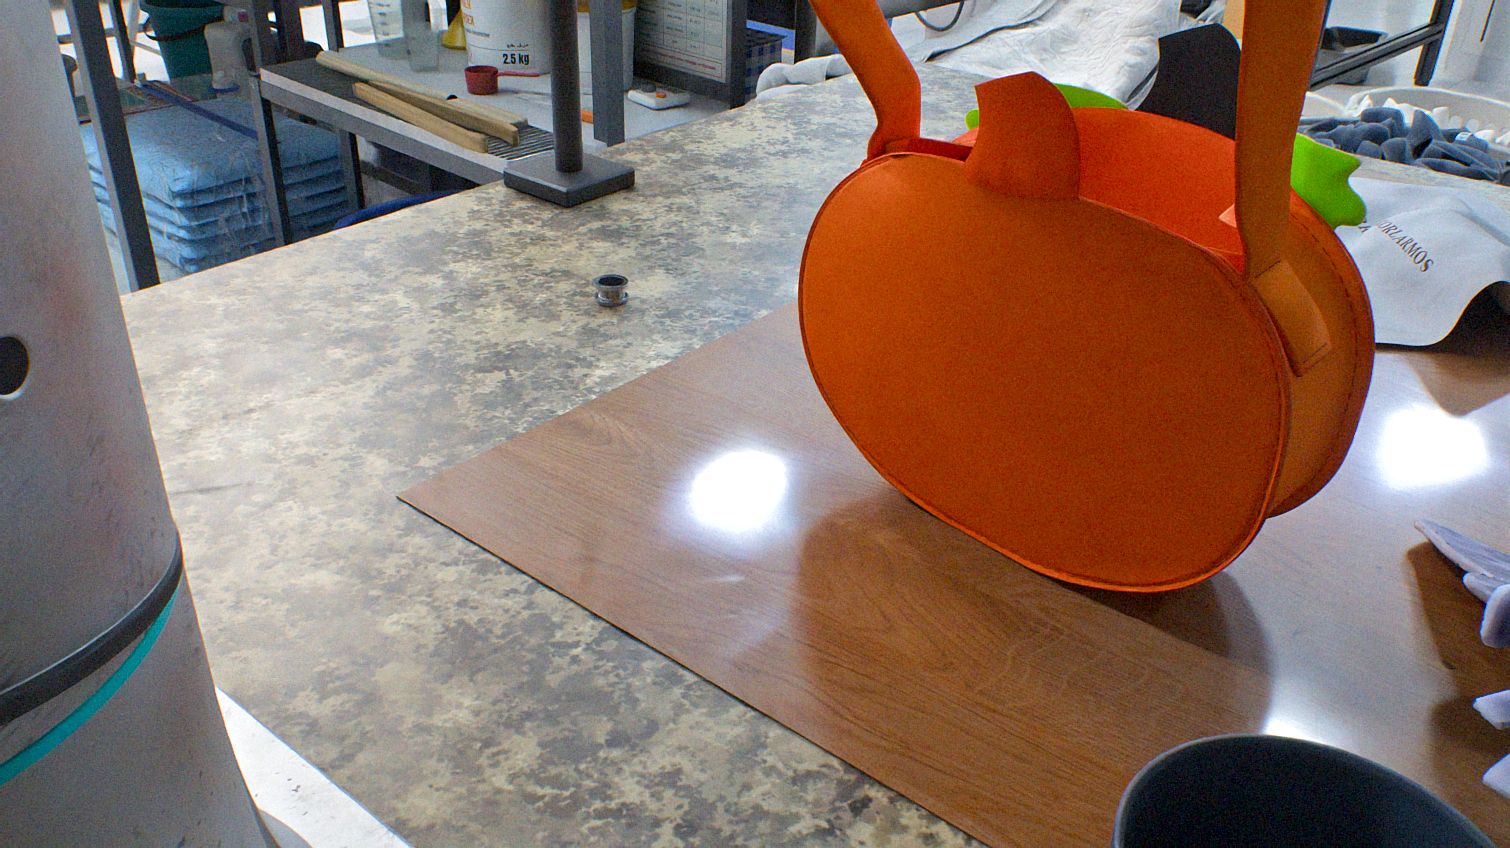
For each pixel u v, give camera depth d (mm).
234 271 681
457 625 428
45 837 195
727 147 893
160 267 2415
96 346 193
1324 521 496
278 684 401
